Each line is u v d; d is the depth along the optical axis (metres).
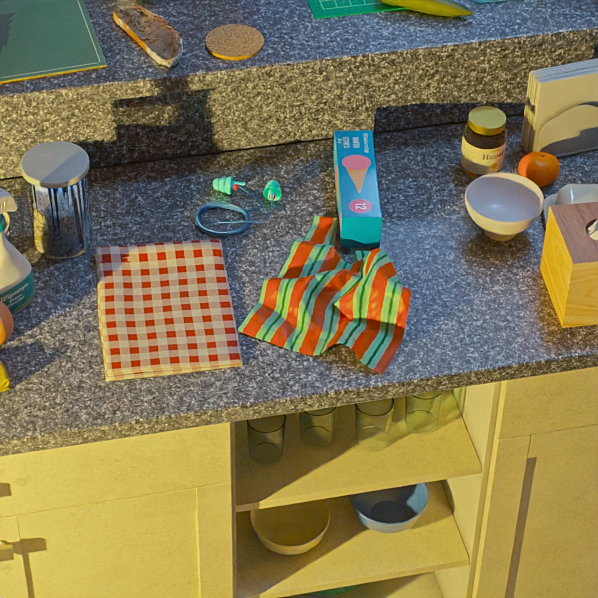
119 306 2.759
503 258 2.869
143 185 2.993
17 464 2.632
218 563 2.903
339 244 2.888
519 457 2.885
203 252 2.849
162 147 3.031
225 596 2.969
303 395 2.635
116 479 2.704
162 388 2.640
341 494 2.889
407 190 2.994
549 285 2.802
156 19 2.985
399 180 3.013
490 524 2.993
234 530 2.886
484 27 3.010
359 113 3.074
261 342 2.716
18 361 2.677
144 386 2.643
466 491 3.050
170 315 2.749
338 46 2.962
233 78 2.920
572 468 2.947
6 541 2.745
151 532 2.821
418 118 3.112
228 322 2.740
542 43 3.013
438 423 2.990
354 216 2.839
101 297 2.774
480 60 3.052
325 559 3.086
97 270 2.822
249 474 2.899
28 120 2.929
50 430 2.574
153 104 2.963
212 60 2.926
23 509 2.704
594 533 3.089
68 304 2.772
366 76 3.022
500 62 3.065
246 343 2.714
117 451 2.661
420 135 3.107
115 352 2.684
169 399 2.623
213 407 2.613
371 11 3.036
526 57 3.070
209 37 2.965
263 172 3.024
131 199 2.965
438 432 2.975
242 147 3.069
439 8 3.012
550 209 2.754
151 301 2.772
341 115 3.069
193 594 2.957
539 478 2.946
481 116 2.961
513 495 2.951
